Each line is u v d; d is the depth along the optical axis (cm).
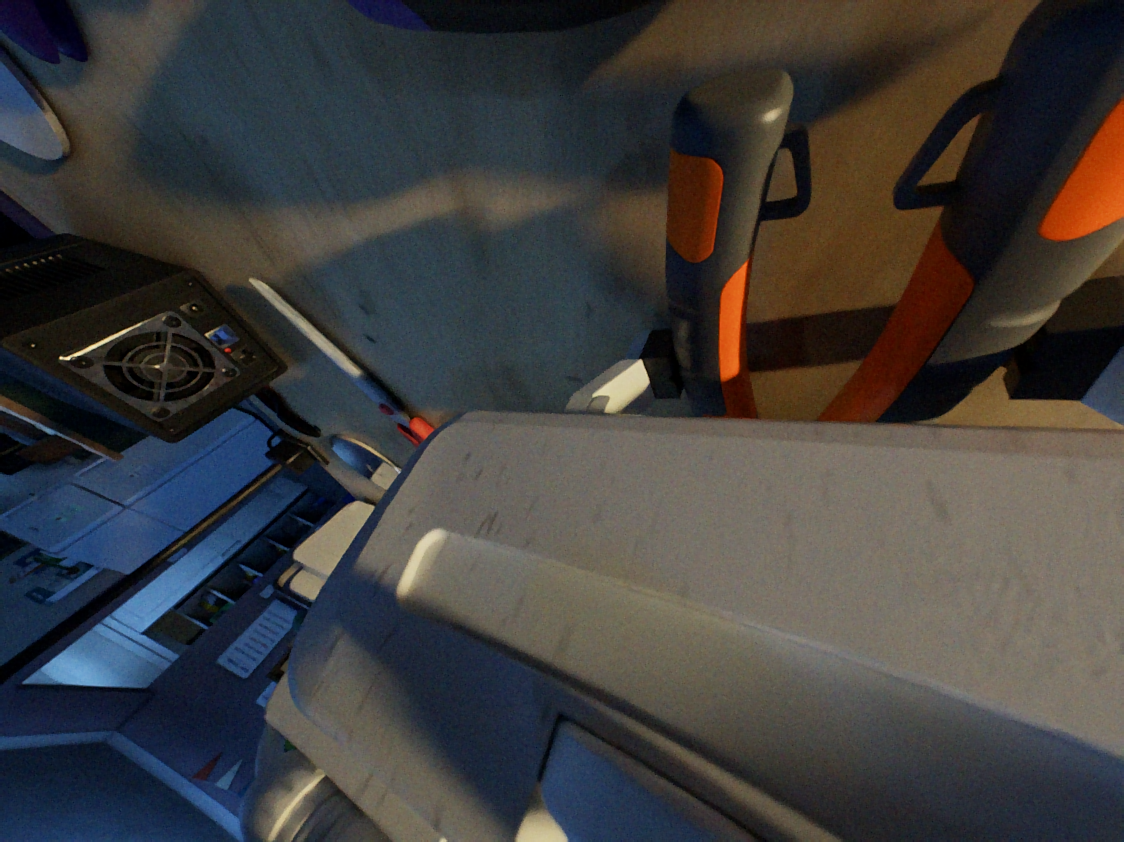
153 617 486.4
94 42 15.5
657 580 6.1
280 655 417.5
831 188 9.0
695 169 7.1
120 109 17.4
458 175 12.6
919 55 7.4
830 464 6.3
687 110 6.8
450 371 21.4
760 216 7.7
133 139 18.5
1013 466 5.5
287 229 18.4
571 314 14.7
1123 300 7.6
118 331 23.3
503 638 6.7
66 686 355.8
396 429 31.3
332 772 7.5
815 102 8.2
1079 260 6.5
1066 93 5.3
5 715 328.3
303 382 32.1
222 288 25.5
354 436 37.1
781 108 6.4
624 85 9.2
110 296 22.8
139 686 444.9
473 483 9.3
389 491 10.4
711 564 6.0
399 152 13.0
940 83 7.5
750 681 5.1
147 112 16.9
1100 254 6.5
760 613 5.3
